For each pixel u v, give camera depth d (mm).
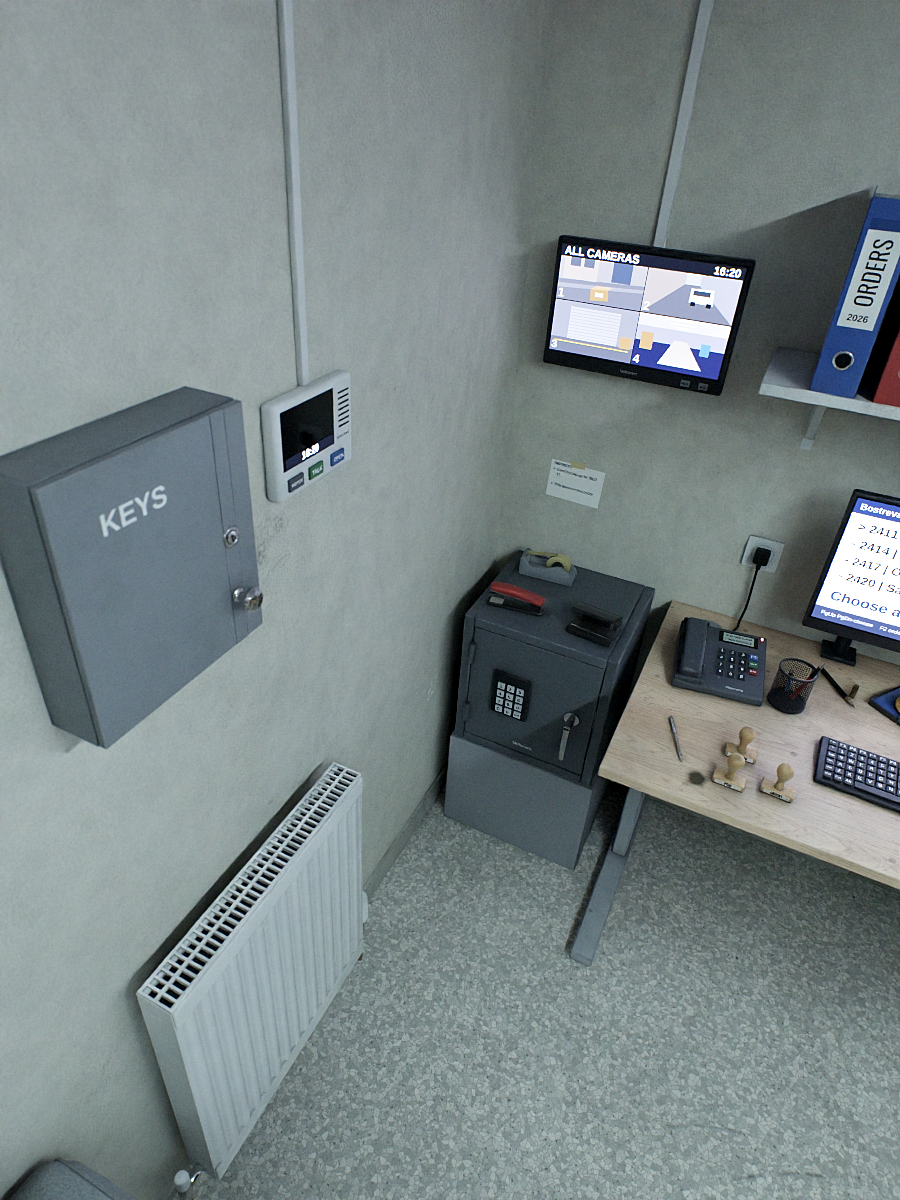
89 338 765
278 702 1325
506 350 1833
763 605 1949
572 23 1528
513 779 2108
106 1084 1184
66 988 1028
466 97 1309
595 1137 1625
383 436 1392
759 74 1437
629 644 1855
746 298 1578
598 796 2215
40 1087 1039
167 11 738
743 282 1549
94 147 710
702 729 1628
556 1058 1755
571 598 1990
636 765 1528
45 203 683
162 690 895
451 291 1472
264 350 1017
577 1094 1694
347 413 1202
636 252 1610
